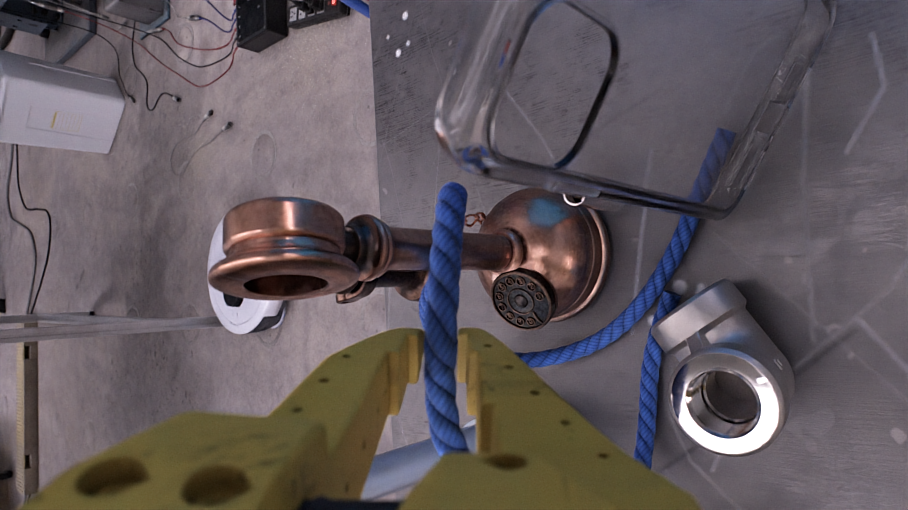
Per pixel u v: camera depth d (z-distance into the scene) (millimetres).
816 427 201
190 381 2071
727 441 177
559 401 96
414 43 330
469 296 302
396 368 114
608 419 251
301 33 1667
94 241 2699
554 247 234
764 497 211
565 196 224
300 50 1667
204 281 2015
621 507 64
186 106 2121
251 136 1832
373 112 1462
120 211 2505
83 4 2752
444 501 53
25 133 2338
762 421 171
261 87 1799
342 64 1545
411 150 330
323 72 1598
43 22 2868
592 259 240
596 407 255
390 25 343
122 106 2487
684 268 231
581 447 82
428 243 198
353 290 211
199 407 2025
